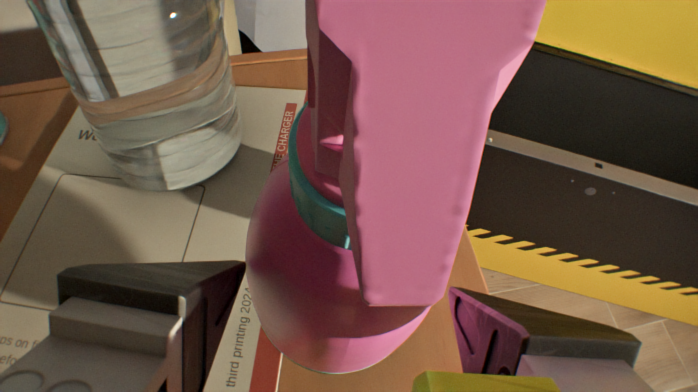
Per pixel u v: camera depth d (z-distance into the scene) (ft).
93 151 1.108
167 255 0.941
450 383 0.202
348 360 0.511
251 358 0.819
